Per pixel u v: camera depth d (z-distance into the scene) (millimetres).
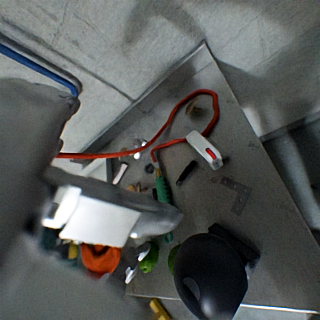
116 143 635
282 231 247
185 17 333
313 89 654
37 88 88
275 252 247
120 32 334
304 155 925
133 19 318
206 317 171
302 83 605
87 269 550
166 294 346
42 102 77
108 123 589
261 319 876
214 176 340
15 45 318
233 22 361
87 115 531
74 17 297
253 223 274
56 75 359
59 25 304
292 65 513
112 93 471
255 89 582
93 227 78
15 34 303
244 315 927
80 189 75
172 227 116
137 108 522
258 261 254
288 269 233
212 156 274
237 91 572
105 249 514
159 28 342
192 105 370
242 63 467
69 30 314
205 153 276
